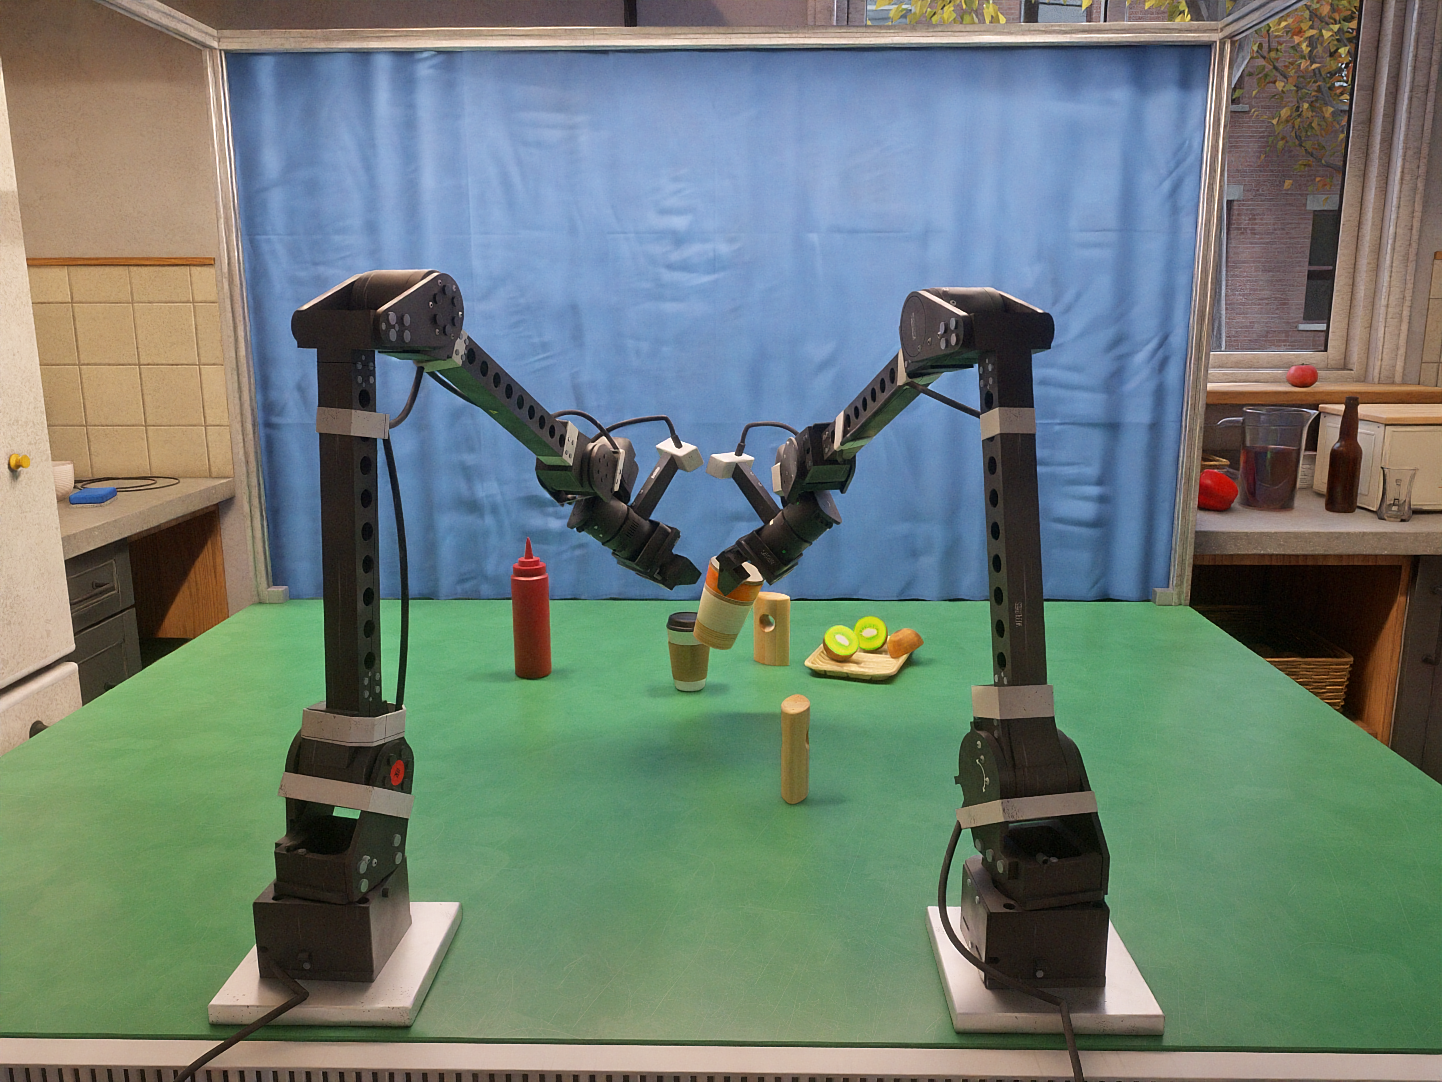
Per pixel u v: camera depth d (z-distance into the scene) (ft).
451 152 6.564
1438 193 8.726
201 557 9.521
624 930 3.362
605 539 4.656
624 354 6.769
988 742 3.027
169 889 3.605
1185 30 6.232
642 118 6.512
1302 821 4.046
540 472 4.336
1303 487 8.699
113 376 9.268
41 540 6.347
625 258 6.658
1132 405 6.791
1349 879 3.642
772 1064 2.786
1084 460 6.842
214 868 3.737
